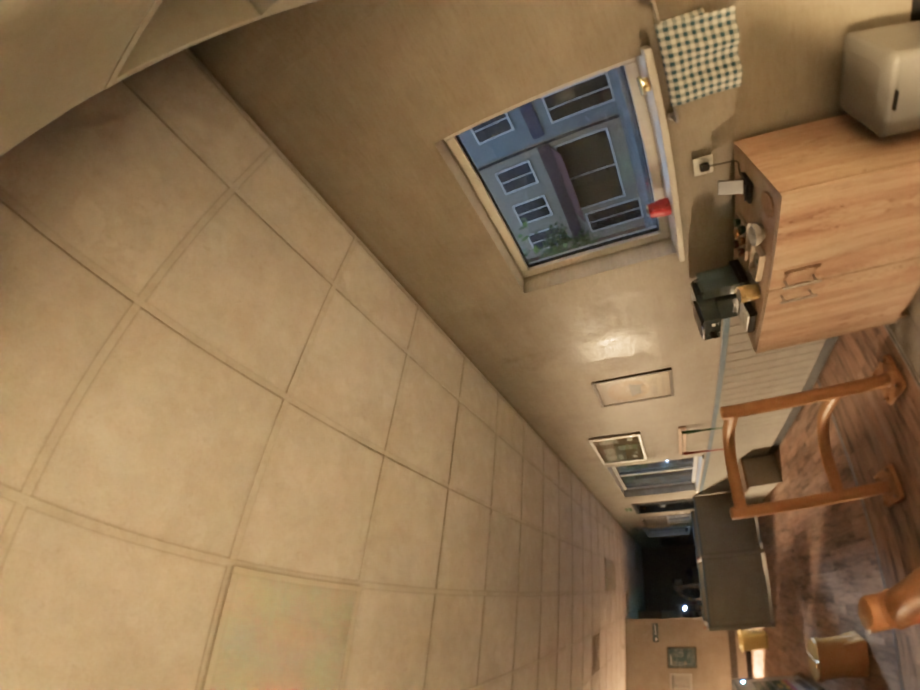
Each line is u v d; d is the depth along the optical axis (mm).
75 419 682
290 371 1348
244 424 1129
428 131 1374
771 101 1057
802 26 816
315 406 1422
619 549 7691
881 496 1655
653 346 2399
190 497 909
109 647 588
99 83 346
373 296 1903
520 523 2983
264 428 1194
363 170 1540
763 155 1099
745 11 839
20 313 595
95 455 708
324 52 1117
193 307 1039
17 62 177
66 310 698
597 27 989
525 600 2754
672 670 6024
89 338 745
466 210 1683
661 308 2086
